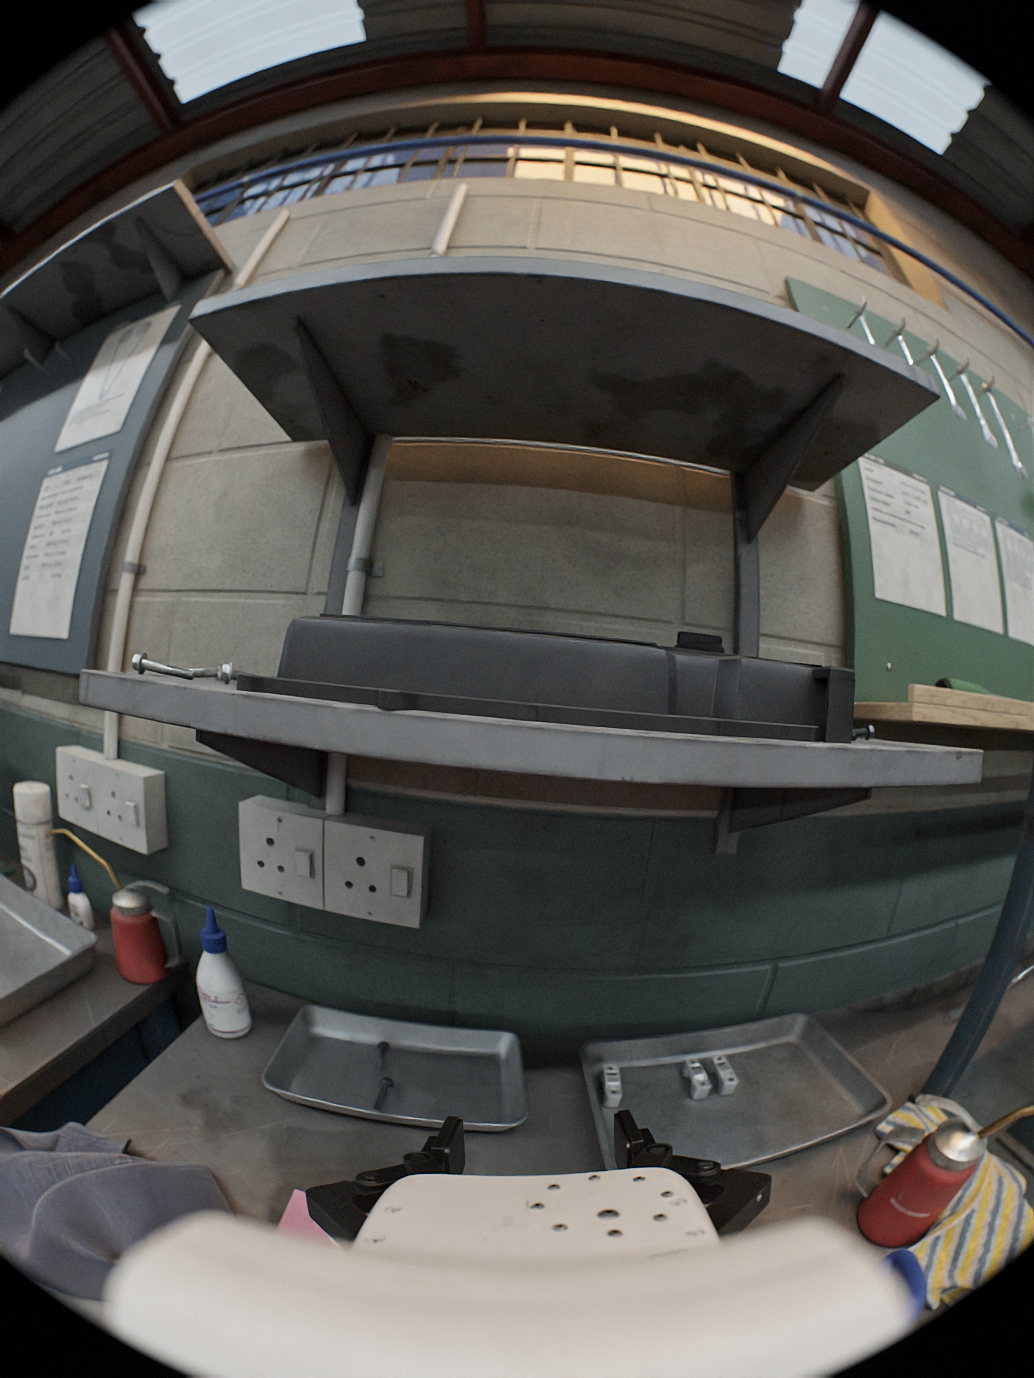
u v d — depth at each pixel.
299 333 0.269
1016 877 0.215
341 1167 0.211
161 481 0.490
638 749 0.213
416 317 0.275
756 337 0.245
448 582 0.472
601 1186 0.080
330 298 0.245
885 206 0.500
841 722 0.232
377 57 0.475
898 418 0.270
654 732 0.224
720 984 0.445
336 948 0.458
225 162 0.596
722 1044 0.391
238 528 0.482
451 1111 0.299
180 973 0.431
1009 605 0.422
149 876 0.466
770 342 0.245
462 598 0.471
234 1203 0.137
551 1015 0.449
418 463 0.479
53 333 0.467
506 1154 0.255
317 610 0.474
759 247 0.490
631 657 0.252
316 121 0.551
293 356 0.311
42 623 0.451
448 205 0.504
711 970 0.449
